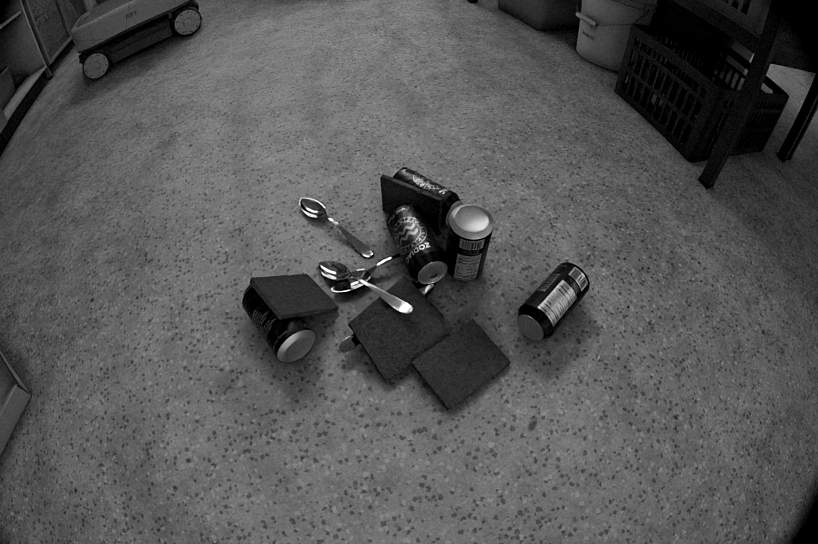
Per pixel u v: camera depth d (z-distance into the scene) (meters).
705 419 0.476
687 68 0.702
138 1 1.133
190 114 0.971
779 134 0.956
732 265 0.634
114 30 1.155
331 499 0.458
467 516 0.441
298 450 0.495
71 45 1.805
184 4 1.273
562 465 0.468
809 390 0.465
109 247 0.709
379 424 0.514
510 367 0.551
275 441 0.502
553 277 0.569
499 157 0.803
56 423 0.497
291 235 0.700
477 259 0.577
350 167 0.795
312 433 0.508
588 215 0.709
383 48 1.124
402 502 0.455
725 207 0.726
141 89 1.123
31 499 0.414
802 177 0.820
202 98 1.018
